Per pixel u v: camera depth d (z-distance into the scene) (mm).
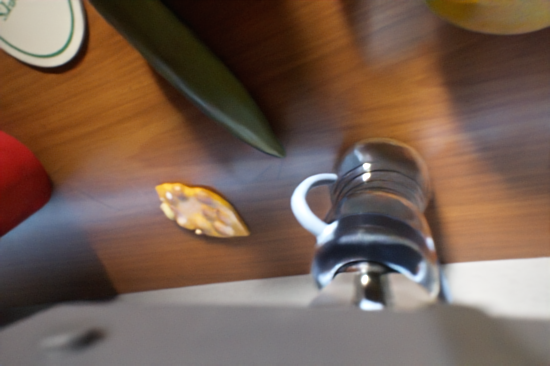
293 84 284
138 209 389
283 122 302
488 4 189
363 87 273
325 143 302
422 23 246
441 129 276
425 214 313
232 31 276
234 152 327
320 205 333
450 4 198
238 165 333
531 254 309
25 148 379
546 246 303
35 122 363
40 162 386
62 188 399
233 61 287
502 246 311
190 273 419
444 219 311
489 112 263
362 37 258
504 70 249
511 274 304
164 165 353
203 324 51
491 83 254
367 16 251
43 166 389
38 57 324
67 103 344
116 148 356
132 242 416
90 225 418
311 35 265
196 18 278
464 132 273
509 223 300
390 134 286
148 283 445
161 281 438
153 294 443
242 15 269
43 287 495
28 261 474
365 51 262
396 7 245
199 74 263
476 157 280
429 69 258
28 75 339
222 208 353
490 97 259
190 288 428
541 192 283
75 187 394
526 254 310
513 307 281
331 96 282
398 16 247
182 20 271
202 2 272
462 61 252
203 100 272
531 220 295
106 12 250
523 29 199
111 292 469
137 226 402
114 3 246
